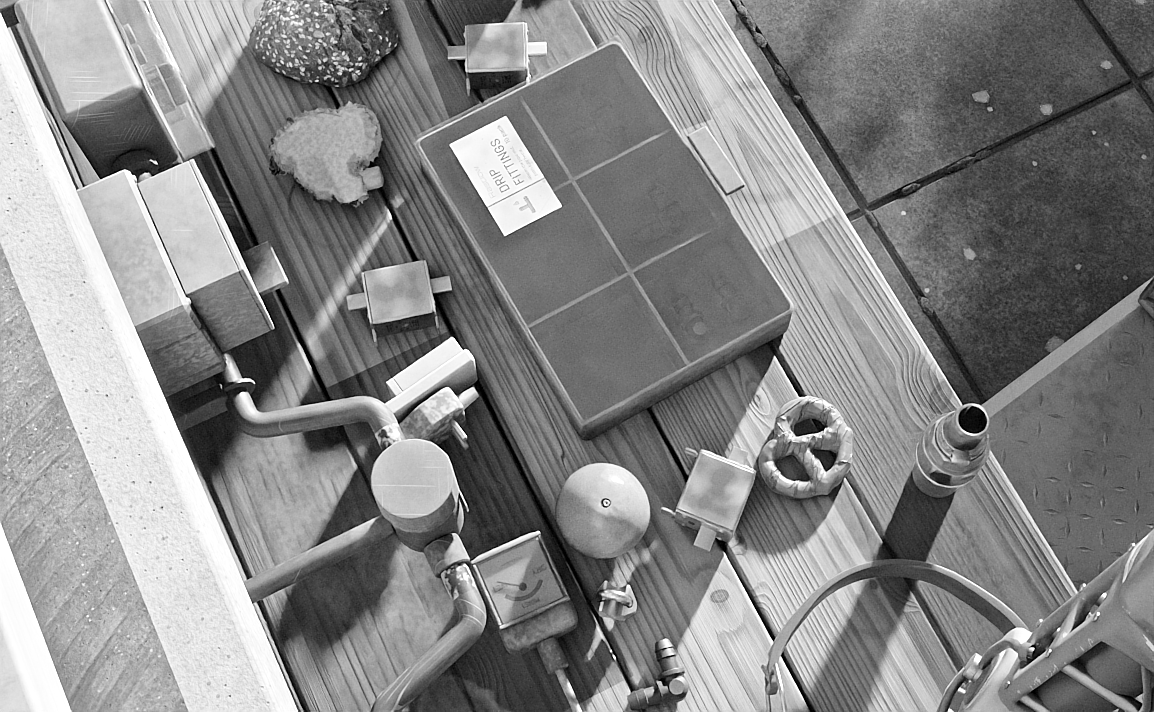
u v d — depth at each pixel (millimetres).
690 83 1295
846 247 1242
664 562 1154
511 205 1204
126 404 883
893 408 1194
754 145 1274
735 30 2300
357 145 1237
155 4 1328
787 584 1148
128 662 832
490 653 1132
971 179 2211
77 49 1116
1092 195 2200
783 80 2269
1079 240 2176
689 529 1163
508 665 1129
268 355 1215
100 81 1107
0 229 922
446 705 1120
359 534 1053
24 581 848
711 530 1144
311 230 1252
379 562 1157
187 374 1063
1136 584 714
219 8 1325
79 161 1276
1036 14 2301
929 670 1125
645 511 1117
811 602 1084
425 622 1141
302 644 1136
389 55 1308
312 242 1248
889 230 2185
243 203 1261
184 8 1326
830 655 1129
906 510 1166
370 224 1253
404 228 1252
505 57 1271
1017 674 868
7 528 859
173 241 1005
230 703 824
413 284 1203
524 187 1210
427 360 1162
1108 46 2290
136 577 848
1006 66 2272
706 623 1138
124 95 1105
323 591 1149
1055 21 2297
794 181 1262
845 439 1172
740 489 1142
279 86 1298
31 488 867
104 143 1139
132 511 861
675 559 1155
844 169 2220
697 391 1201
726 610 1141
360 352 1215
